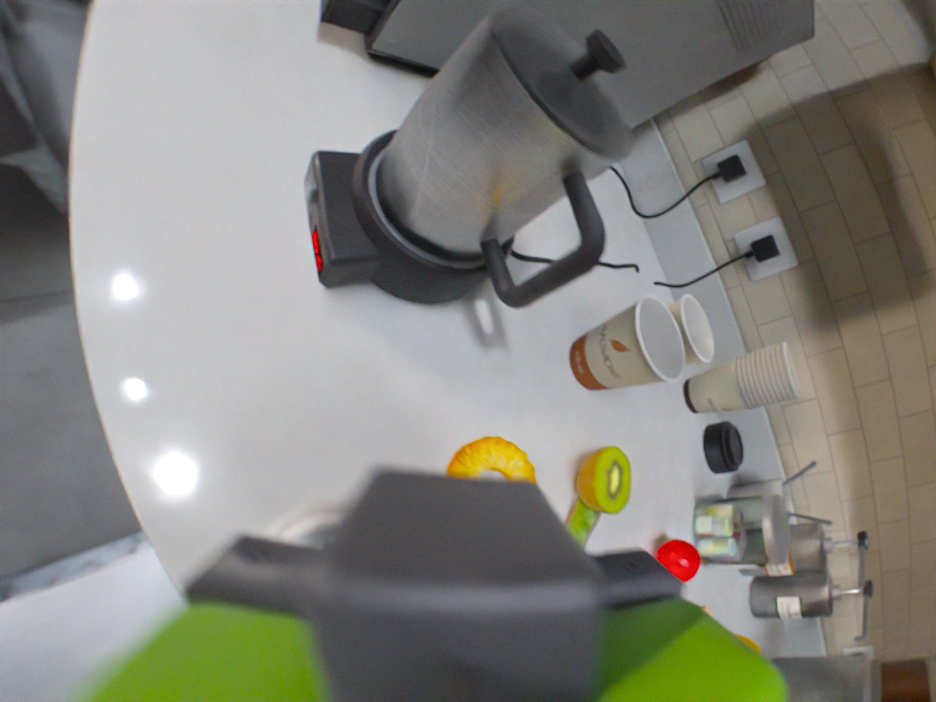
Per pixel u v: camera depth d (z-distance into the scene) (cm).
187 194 7.5
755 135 46.9
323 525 10.9
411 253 16.1
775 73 42.2
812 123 42.7
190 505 6.5
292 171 13.1
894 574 54.6
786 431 58.0
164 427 6.2
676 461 45.0
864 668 38.5
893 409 48.8
